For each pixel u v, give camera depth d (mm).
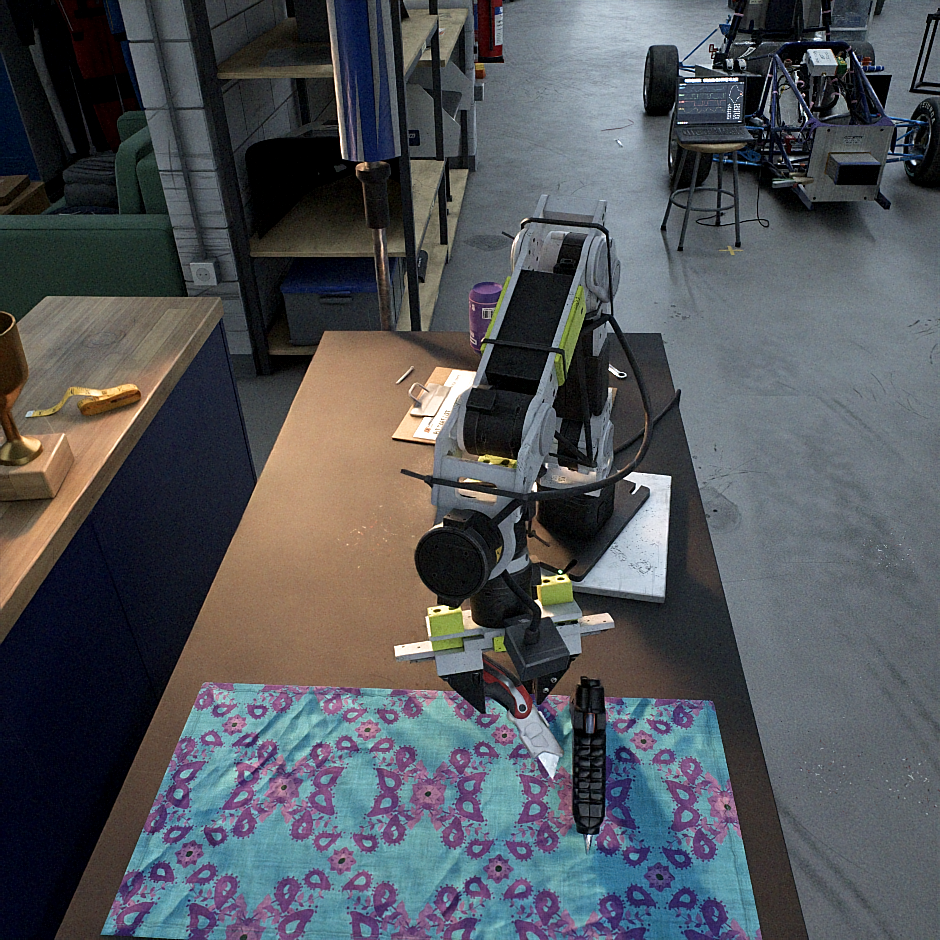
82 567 1257
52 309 1760
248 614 1040
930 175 4878
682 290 3914
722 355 3413
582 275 774
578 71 7715
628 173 5311
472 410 713
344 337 1625
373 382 1485
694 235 4453
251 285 3157
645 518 1146
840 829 1775
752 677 2101
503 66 7973
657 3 10802
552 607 792
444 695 931
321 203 3507
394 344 1596
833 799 1830
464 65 5017
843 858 1724
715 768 850
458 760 865
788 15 5665
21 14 4651
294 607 1048
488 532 685
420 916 739
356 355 1565
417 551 678
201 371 1696
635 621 1014
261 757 874
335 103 4613
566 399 978
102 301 1785
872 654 2150
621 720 899
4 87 4864
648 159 5533
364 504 1209
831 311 3702
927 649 2159
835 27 6978
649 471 1254
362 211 3417
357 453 1311
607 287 858
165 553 1543
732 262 4157
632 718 901
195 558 1682
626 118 6365
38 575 1141
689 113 4207
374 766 862
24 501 1235
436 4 3565
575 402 977
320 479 1260
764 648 2176
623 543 1106
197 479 1685
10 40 4825
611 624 796
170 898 758
